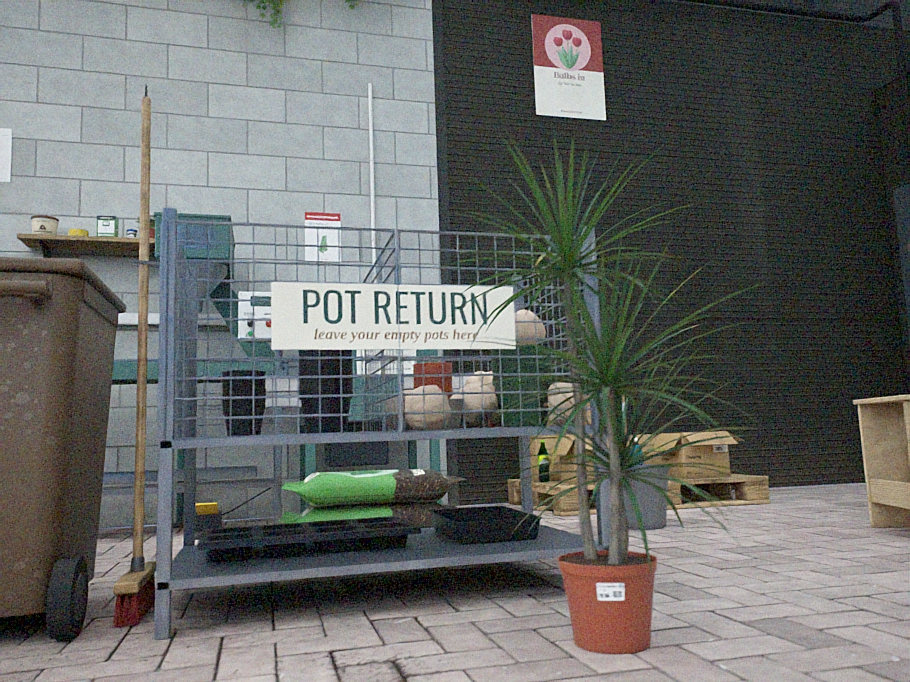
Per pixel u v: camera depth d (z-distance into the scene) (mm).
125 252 4068
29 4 4113
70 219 4019
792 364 5089
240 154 4301
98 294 1853
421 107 4632
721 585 1906
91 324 1808
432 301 1810
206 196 4220
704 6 5289
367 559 1757
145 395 1891
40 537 1602
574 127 4894
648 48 5124
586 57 4976
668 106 5105
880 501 2821
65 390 1651
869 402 2833
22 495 1597
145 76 4221
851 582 1901
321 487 2997
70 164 4056
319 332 1729
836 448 5090
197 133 4254
